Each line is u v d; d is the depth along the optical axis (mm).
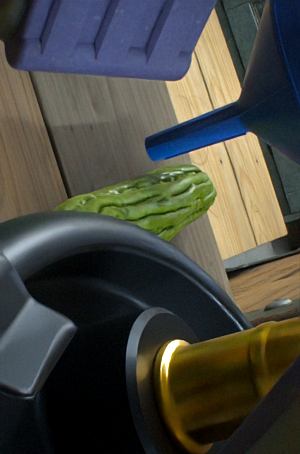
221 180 1279
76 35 79
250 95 470
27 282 117
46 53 80
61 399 112
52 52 80
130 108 567
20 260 104
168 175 522
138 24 80
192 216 527
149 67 84
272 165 2940
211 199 542
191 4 80
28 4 77
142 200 476
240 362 107
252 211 1340
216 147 1295
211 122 497
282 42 426
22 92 476
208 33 1385
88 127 520
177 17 81
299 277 955
